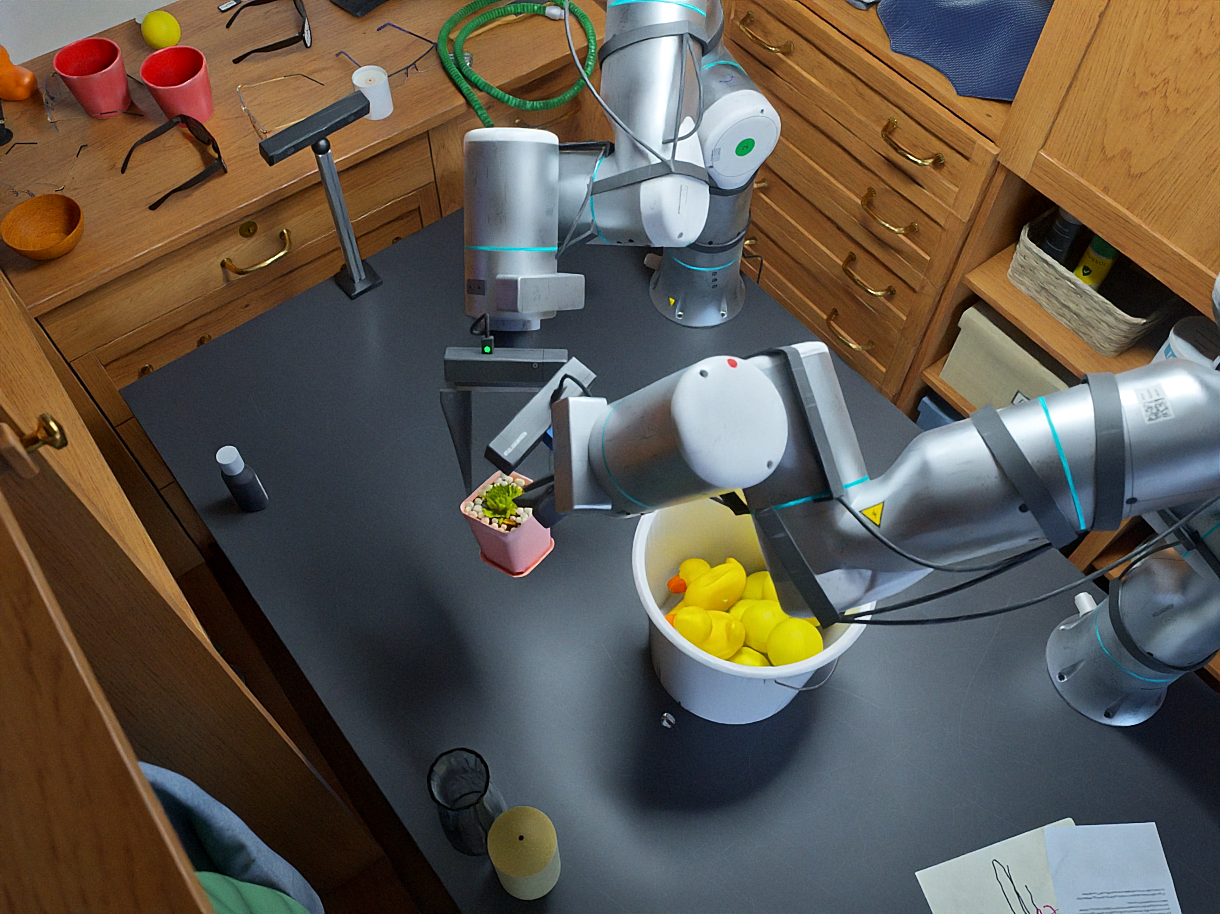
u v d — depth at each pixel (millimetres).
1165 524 1077
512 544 1117
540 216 1047
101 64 1731
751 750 1312
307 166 1673
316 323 1675
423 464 1534
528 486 1081
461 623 1400
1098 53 1389
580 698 1346
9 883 373
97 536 801
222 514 1487
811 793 1283
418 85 1782
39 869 376
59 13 1796
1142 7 1304
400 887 1842
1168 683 1254
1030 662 1377
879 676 1365
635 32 1030
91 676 428
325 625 1397
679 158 1042
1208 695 1353
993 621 1408
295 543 1463
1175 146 1367
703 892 1221
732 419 736
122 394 1598
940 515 756
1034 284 1799
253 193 1639
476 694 1348
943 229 1797
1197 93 1304
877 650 1384
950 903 1215
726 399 737
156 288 1657
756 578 1370
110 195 1636
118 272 1569
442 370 1627
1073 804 1277
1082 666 1312
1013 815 1270
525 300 1032
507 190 1028
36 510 741
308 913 903
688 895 1219
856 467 806
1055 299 1778
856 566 788
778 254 2264
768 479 803
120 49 1831
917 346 2045
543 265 1062
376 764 1298
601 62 1074
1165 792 1286
